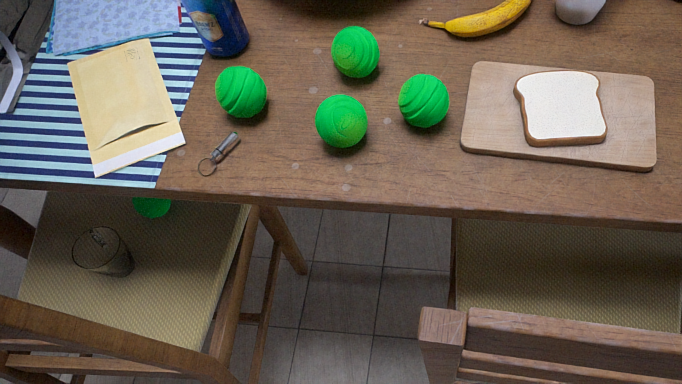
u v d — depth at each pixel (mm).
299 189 627
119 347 596
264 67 717
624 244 905
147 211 928
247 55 729
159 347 681
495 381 650
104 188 651
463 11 748
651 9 732
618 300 861
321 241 1456
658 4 736
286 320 1358
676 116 649
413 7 756
